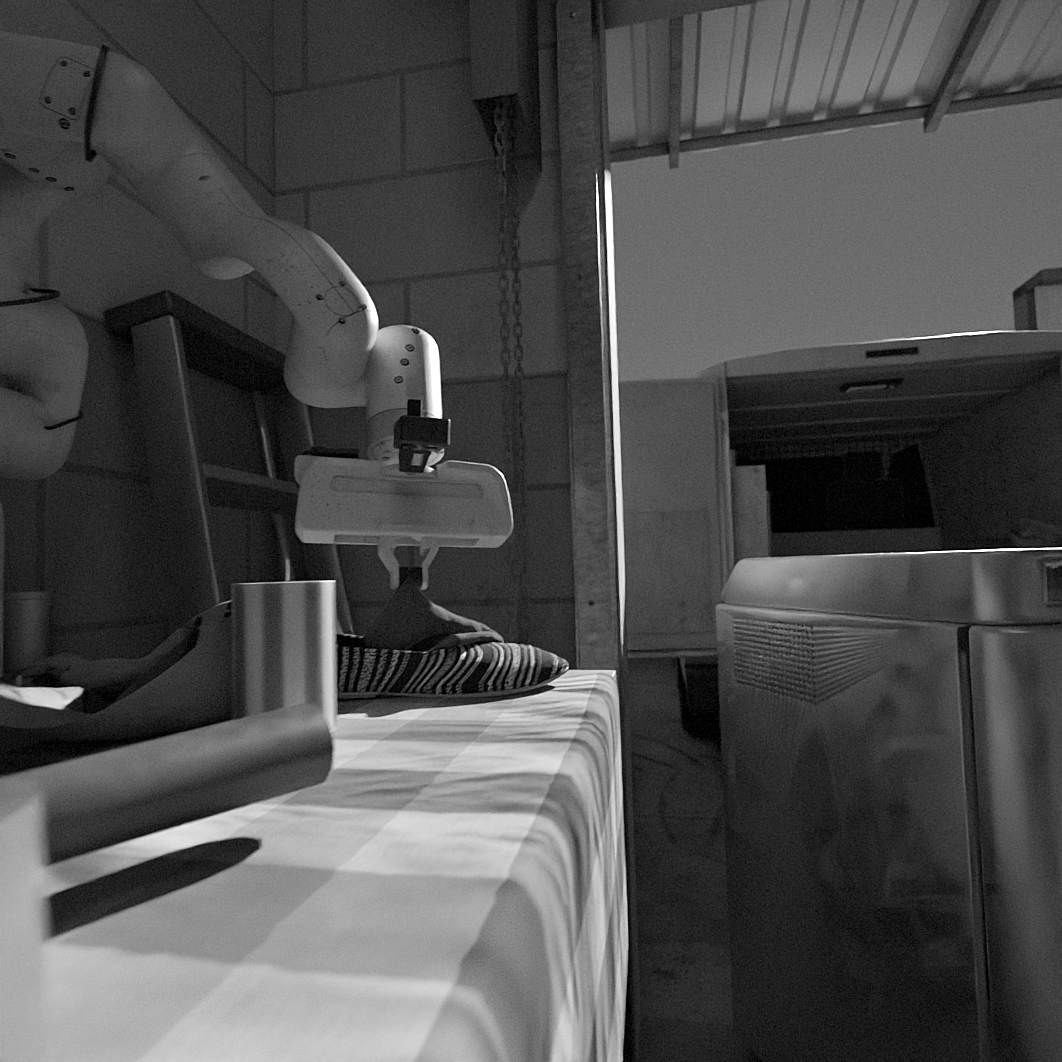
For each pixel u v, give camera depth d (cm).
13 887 11.6
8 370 69.4
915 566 90.5
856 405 346.5
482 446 134.3
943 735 84.9
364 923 20.1
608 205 139.4
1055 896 75.2
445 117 138.9
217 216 61.8
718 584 275.5
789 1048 115.5
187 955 18.6
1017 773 76.9
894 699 92.4
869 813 97.1
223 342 108.6
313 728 27.5
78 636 92.9
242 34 136.5
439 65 139.7
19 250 66.1
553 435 131.4
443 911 20.5
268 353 120.5
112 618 98.6
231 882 23.0
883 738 94.4
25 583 85.4
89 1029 15.7
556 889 24.9
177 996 16.9
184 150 62.3
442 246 137.7
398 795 31.5
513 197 135.2
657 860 217.2
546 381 132.2
